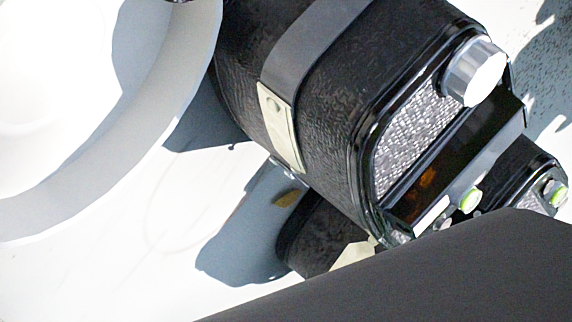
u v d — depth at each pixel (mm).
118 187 552
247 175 677
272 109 553
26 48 490
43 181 545
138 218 625
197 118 611
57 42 501
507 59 575
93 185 550
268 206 713
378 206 564
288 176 650
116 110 555
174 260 673
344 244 721
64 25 499
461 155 571
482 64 529
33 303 601
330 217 726
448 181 569
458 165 570
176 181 630
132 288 659
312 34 541
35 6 479
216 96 612
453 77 534
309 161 574
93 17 508
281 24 549
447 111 562
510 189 699
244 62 558
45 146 534
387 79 530
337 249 722
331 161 554
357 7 541
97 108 545
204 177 647
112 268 634
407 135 546
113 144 556
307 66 538
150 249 650
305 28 543
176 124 555
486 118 574
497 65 540
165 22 543
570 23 874
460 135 573
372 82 531
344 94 533
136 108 557
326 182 578
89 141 554
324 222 727
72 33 505
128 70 545
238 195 682
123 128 556
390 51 535
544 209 739
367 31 540
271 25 550
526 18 816
